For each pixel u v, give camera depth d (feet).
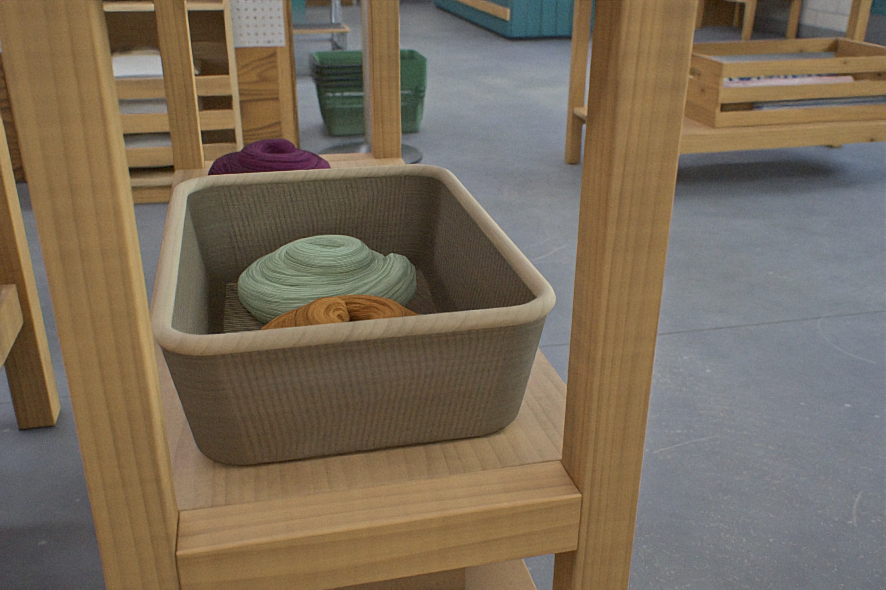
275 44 9.371
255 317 2.501
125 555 1.619
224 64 9.298
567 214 8.424
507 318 1.819
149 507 1.590
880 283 6.878
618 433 1.768
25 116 1.282
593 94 1.573
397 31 4.049
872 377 5.490
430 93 14.003
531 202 8.769
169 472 1.668
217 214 2.762
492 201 8.795
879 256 7.416
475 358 1.867
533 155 10.462
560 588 2.011
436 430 1.954
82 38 1.257
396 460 1.921
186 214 2.564
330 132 11.284
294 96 9.632
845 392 5.317
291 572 1.721
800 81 9.765
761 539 4.070
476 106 13.082
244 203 2.774
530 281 1.992
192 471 1.882
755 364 5.640
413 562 1.781
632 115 1.497
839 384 5.407
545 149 10.727
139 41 9.023
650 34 1.446
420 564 1.787
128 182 1.455
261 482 1.846
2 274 4.541
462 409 1.937
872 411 5.117
